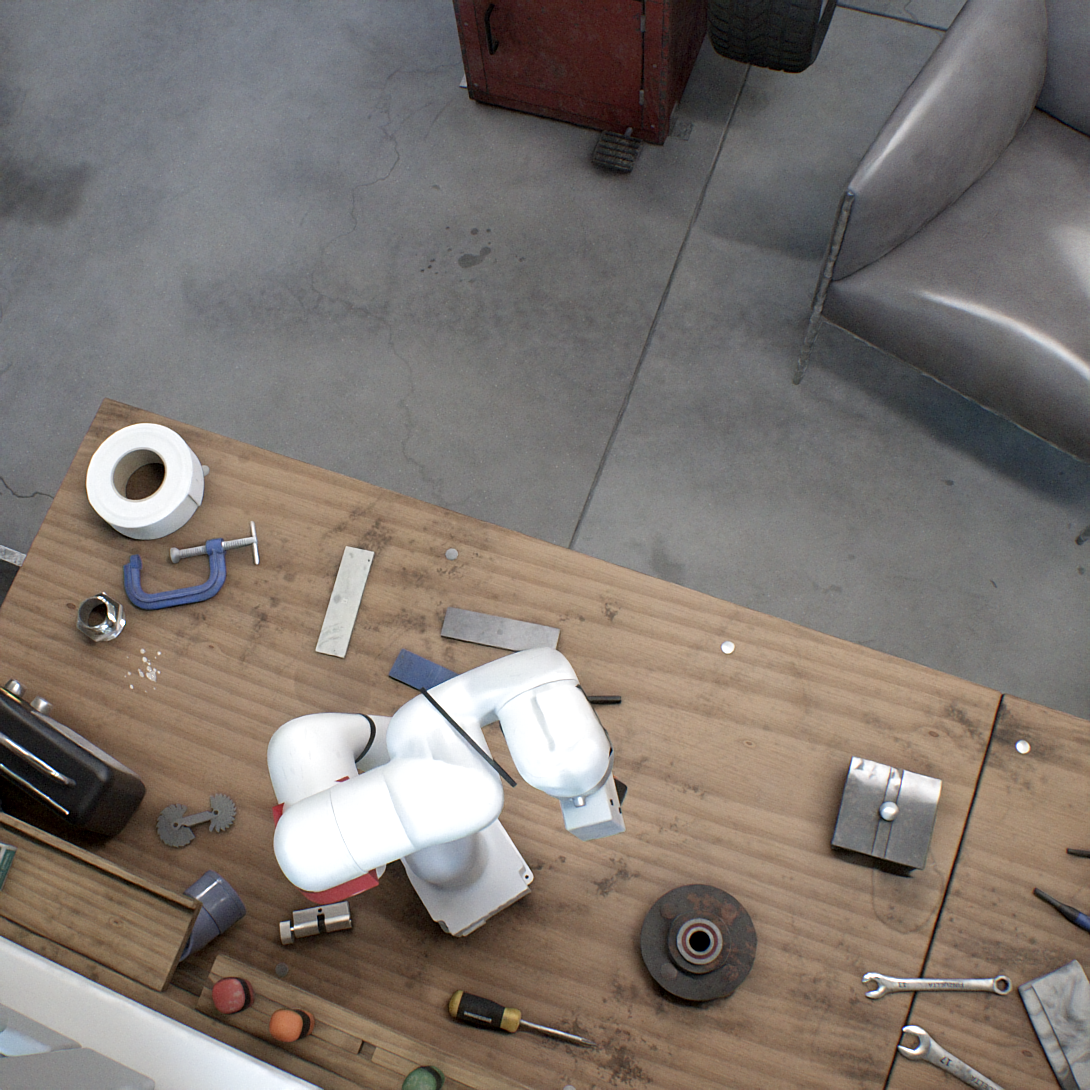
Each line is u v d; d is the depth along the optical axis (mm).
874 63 2895
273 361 2883
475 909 1482
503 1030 1502
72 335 2995
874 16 2938
